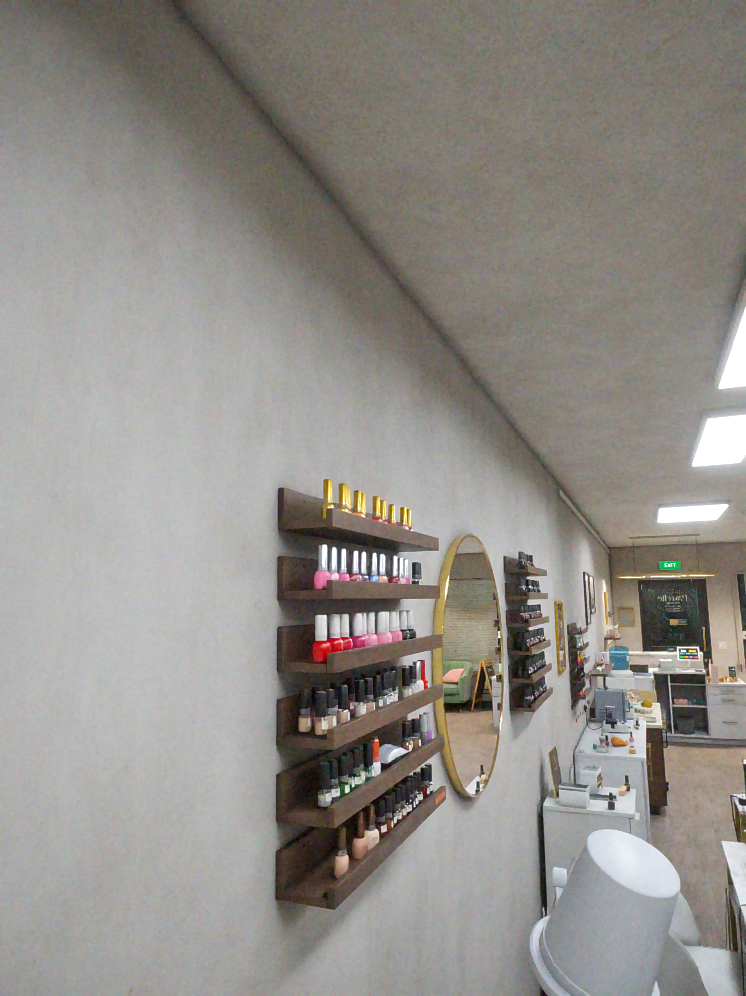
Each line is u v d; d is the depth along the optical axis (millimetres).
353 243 1474
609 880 1107
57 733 652
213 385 942
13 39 659
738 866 2572
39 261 673
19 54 665
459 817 1918
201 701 865
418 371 1857
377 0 923
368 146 1227
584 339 2162
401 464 1666
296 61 1028
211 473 922
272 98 1104
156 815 772
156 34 874
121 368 773
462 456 2254
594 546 7991
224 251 991
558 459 4025
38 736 632
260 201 1102
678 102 1121
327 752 1163
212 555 911
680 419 3151
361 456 1429
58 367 687
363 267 1521
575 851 3009
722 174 1316
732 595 10309
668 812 5700
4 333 629
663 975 2247
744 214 1456
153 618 793
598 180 1335
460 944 1841
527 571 2734
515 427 3263
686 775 6875
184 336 888
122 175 796
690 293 1839
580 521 6407
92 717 695
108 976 686
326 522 1046
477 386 2553
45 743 638
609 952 1097
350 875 1009
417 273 1712
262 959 948
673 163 1282
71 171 721
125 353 781
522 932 2622
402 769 1245
